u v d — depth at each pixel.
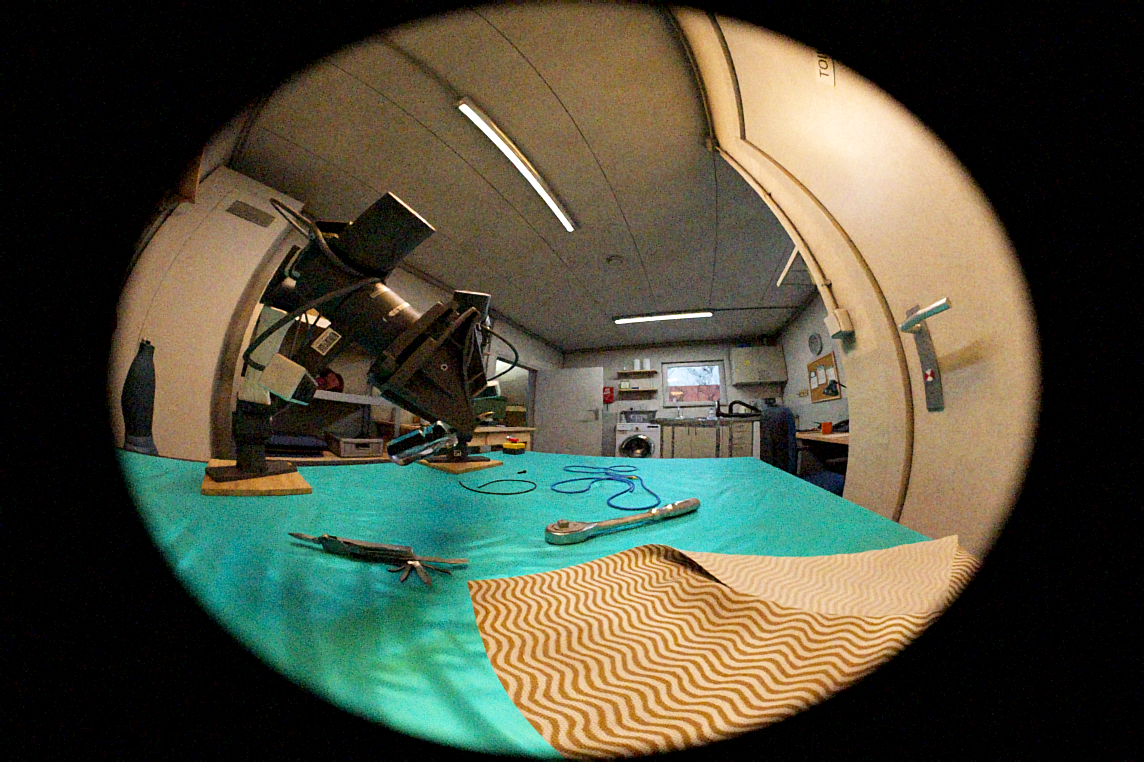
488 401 1.998
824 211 0.293
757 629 0.060
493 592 0.141
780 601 0.085
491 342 2.912
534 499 0.440
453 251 1.706
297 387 0.094
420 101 0.336
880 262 0.209
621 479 0.607
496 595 0.137
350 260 0.132
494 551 0.223
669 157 0.804
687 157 0.780
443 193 1.059
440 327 0.196
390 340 0.158
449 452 0.697
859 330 0.330
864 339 0.317
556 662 0.060
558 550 0.238
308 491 0.240
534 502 0.421
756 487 0.433
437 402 0.178
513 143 0.740
